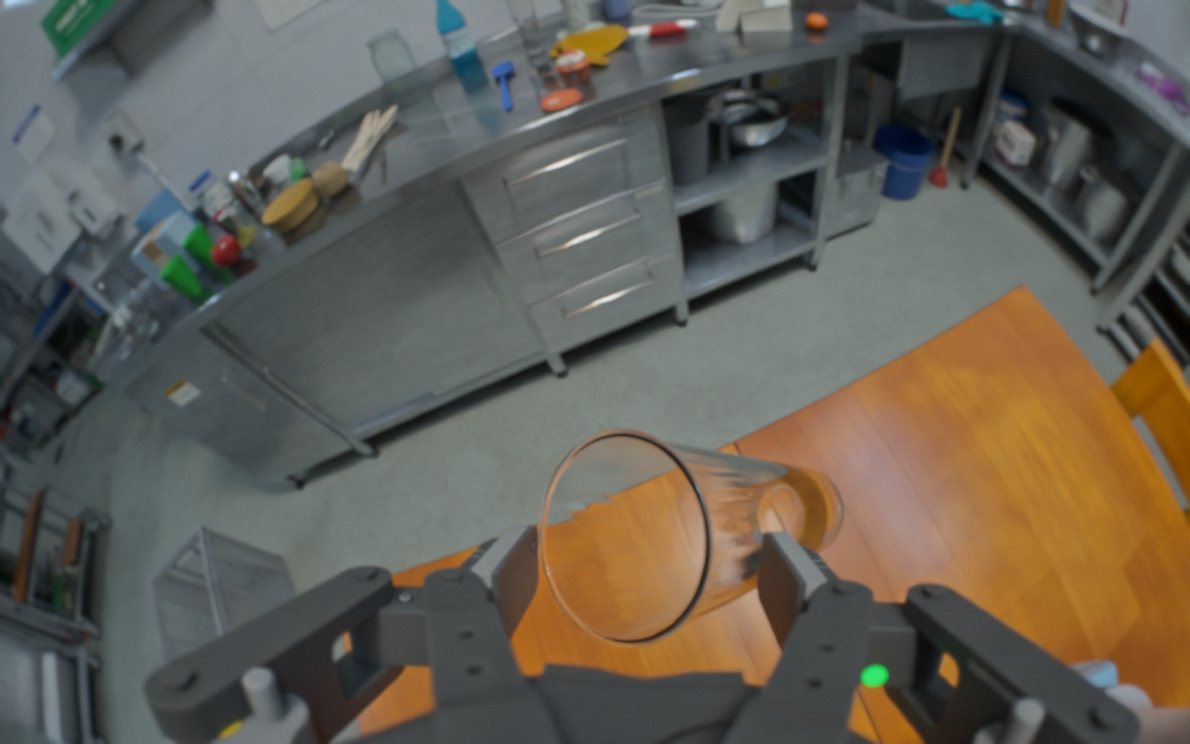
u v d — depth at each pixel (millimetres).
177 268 784
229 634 51
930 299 1385
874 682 68
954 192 1637
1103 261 1071
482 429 1515
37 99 549
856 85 1416
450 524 1346
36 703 710
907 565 382
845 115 1829
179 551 1036
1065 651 263
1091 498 335
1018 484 382
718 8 1074
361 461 1554
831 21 984
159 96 850
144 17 645
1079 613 277
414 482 1457
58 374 2398
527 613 449
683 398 1412
